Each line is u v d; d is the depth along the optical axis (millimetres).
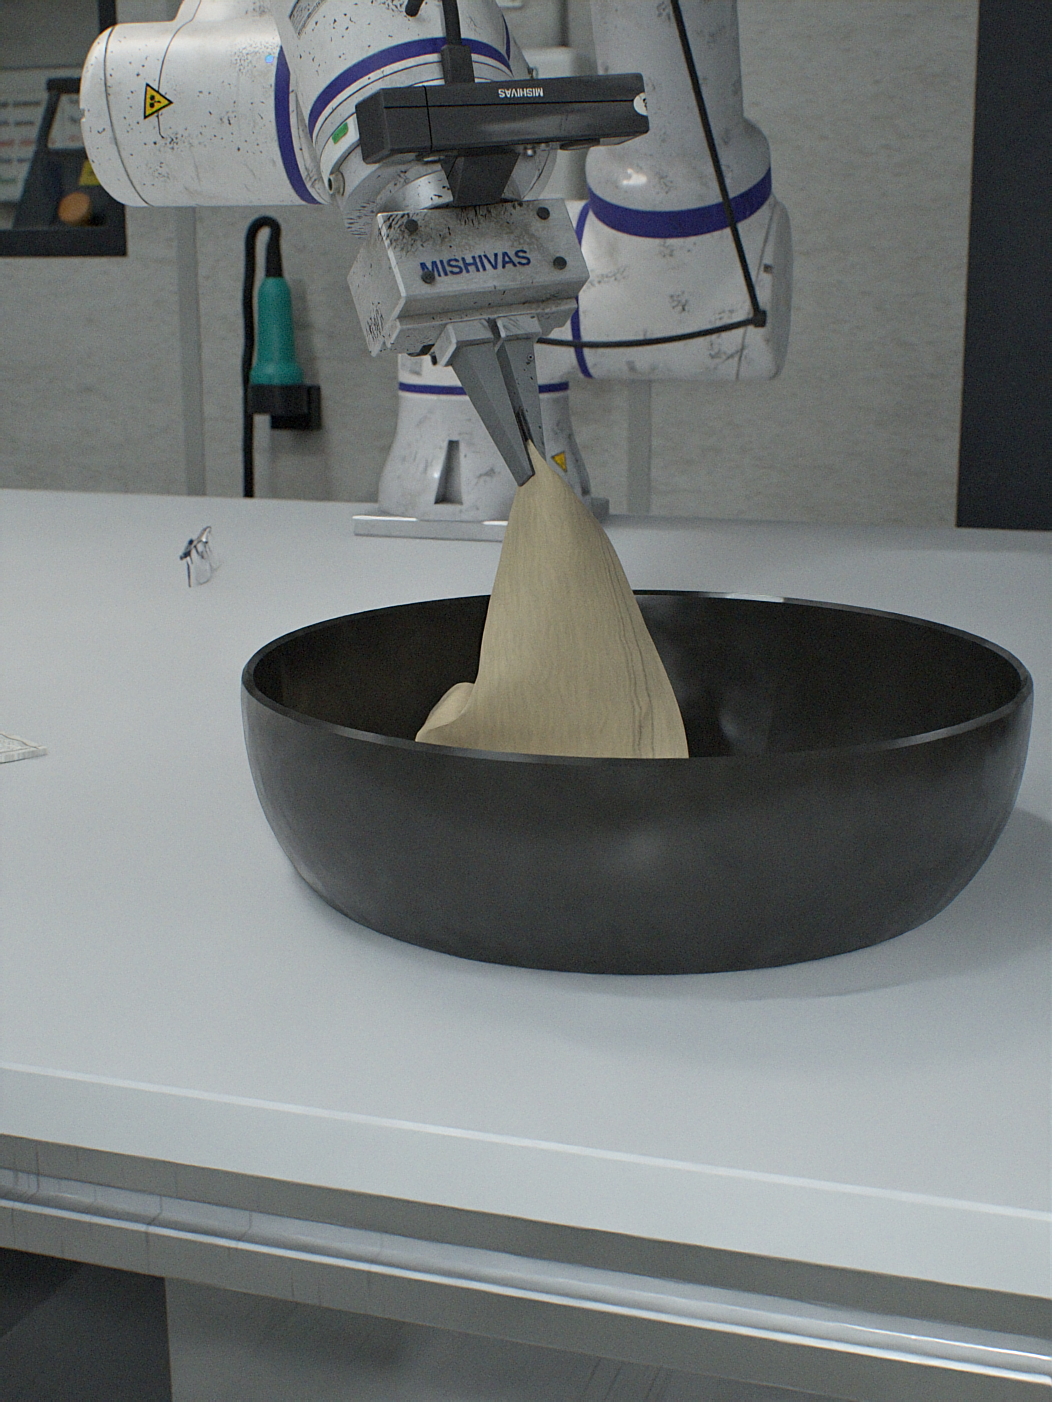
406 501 1718
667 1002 668
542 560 846
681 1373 1605
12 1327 1201
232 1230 626
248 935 734
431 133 780
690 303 1617
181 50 1013
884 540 1702
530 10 2575
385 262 837
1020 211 2308
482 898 677
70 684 1154
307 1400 1568
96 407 2928
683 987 682
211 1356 1630
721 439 2624
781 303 1674
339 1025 649
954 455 2526
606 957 682
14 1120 622
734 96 1542
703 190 1550
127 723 1059
